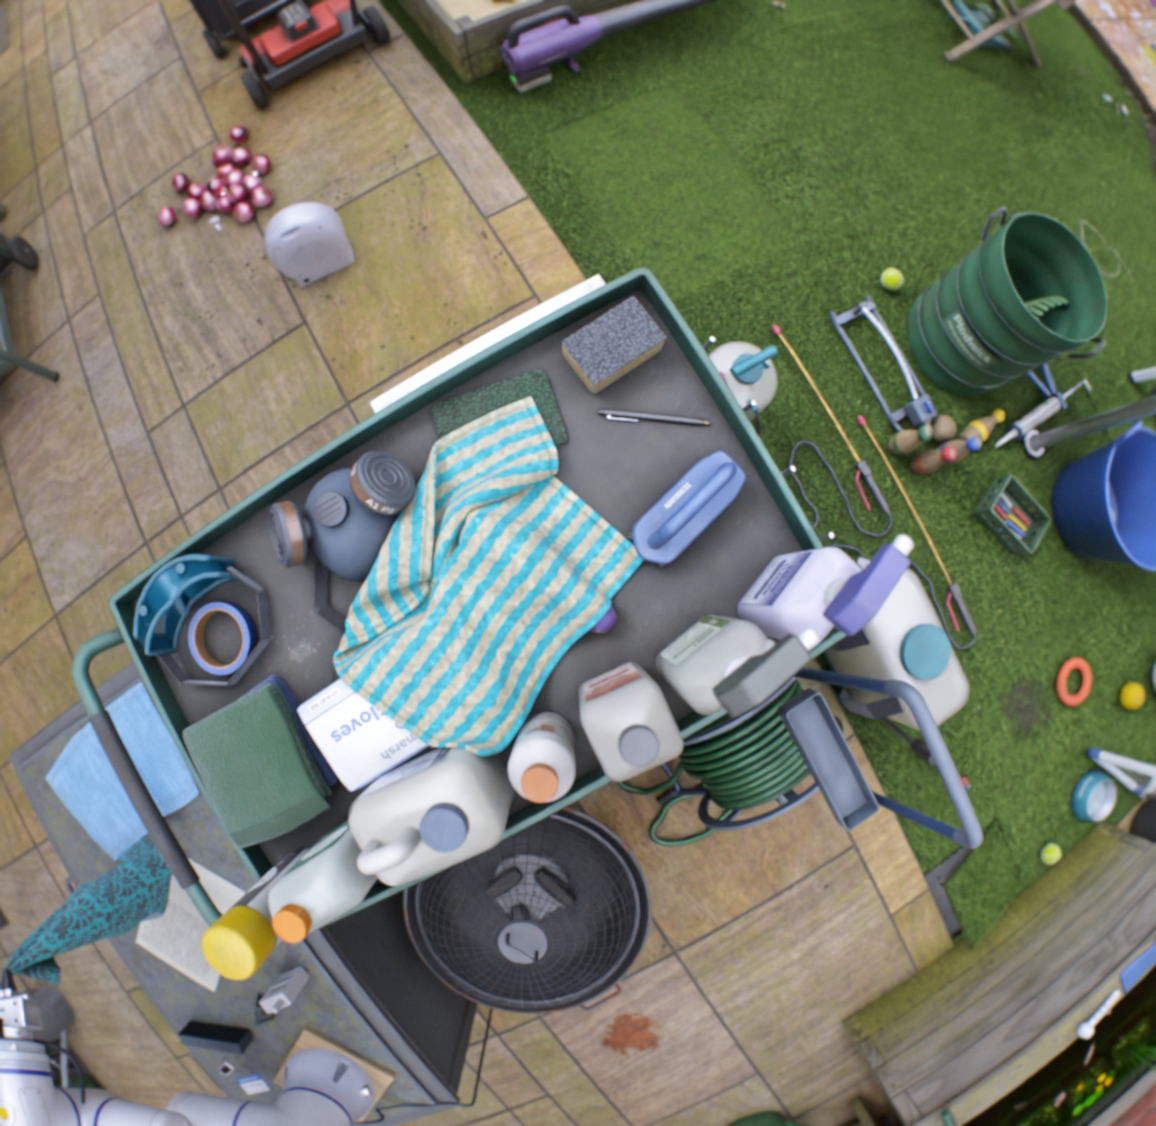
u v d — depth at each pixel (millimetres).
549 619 746
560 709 768
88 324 1685
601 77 1719
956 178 1720
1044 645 1659
